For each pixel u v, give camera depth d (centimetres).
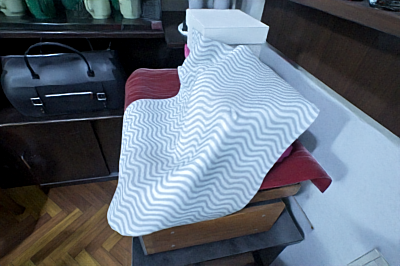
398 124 33.4
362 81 38.4
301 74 58.0
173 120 45.2
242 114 28.1
